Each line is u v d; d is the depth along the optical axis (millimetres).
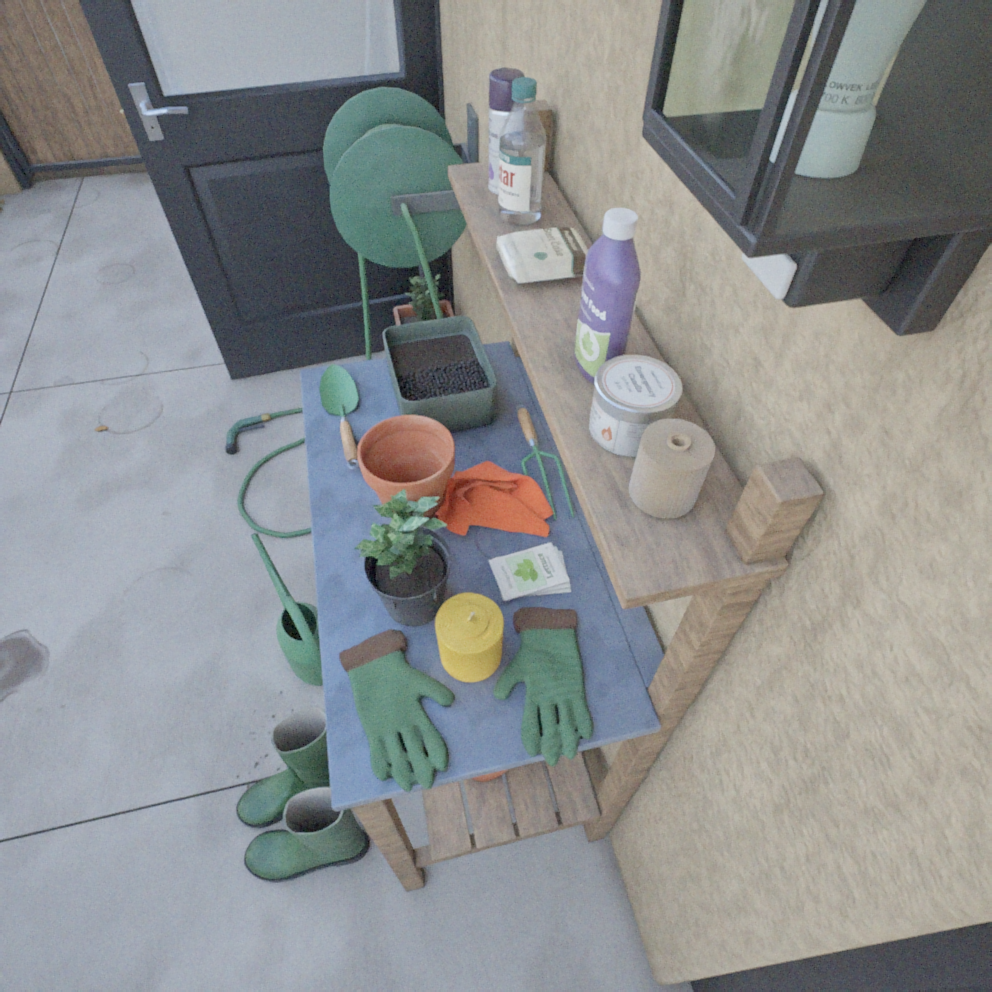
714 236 682
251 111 1972
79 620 1974
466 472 1199
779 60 273
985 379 408
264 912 1511
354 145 1555
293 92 1970
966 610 453
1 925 1488
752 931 892
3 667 1876
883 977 744
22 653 1904
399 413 1319
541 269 906
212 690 1843
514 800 1421
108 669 1878
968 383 420
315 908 1518
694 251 727
